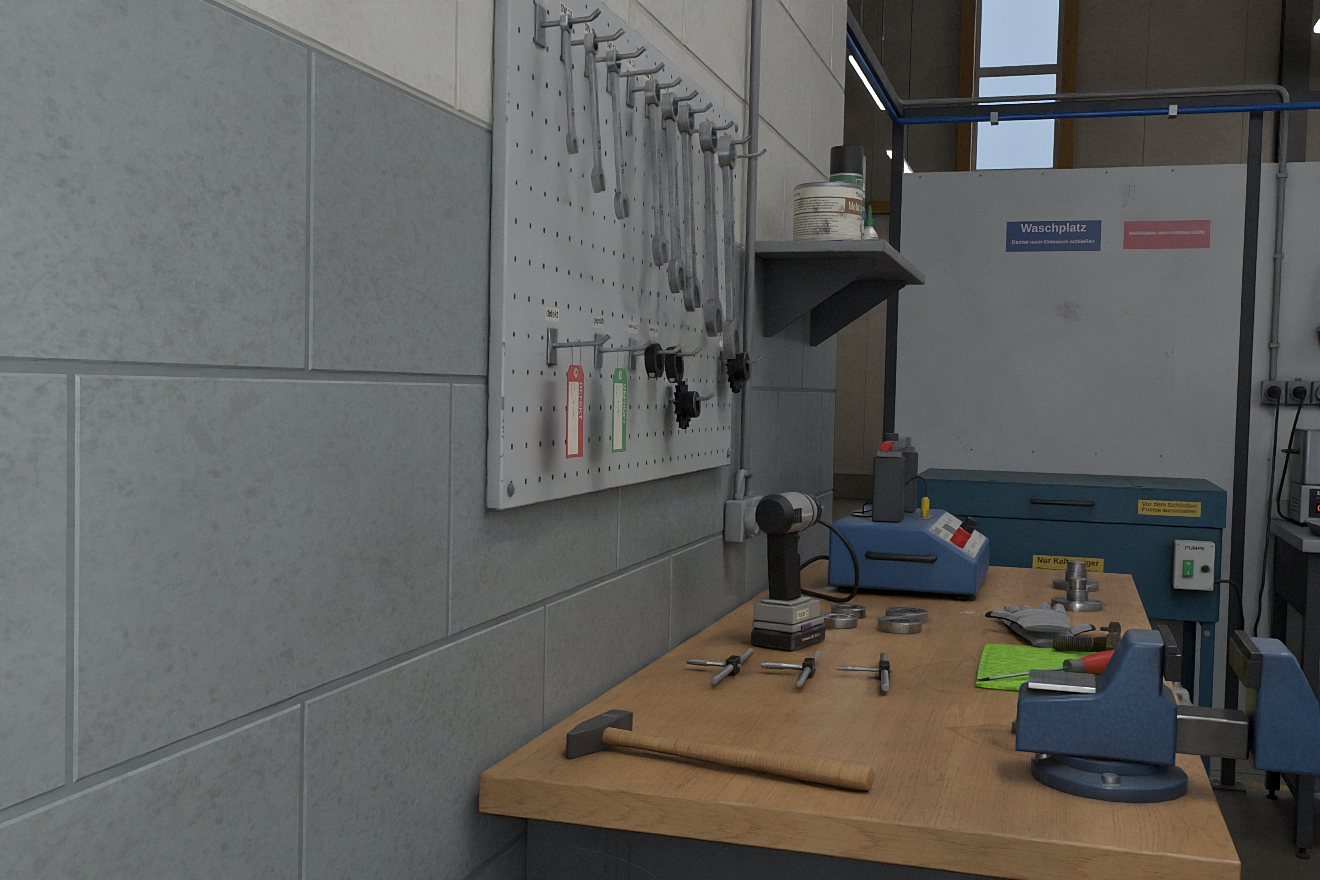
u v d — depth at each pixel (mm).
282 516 989
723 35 2170
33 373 749
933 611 2364
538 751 1400
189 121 870
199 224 883
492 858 1389
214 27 892
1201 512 3621
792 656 1932
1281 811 4060
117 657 822
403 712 1184
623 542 1763
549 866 1331
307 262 1013
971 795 1282
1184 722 1298
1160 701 1289
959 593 2485
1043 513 3741
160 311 848
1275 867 3571
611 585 1723
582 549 1613
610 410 1635
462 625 1295
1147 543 3669
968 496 3799
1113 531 3693
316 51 1015
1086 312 4359
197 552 894
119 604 822
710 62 2099
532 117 1368
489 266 1326
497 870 1398
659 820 1264
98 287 794
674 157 1724
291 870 1018
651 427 1800
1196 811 1251
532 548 1460
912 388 4530
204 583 902
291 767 1013
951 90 15311
